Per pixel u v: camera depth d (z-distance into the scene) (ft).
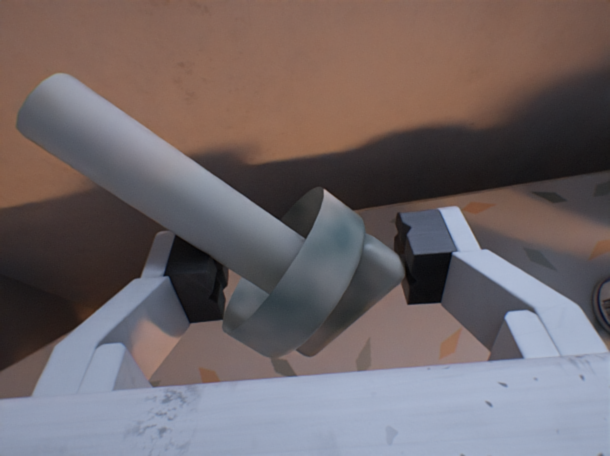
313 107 1.491
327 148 1.745
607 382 0.180
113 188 0.277
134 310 0.267
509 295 0.254
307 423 0.176
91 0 1.009
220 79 1.304
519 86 1.551
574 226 1.459
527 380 0.184
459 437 0.167
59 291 2.895
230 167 1.771
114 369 0.232
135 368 0.252
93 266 2.566
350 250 0.275
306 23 1.159
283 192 2.044
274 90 1.383
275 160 1.772
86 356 0.239
